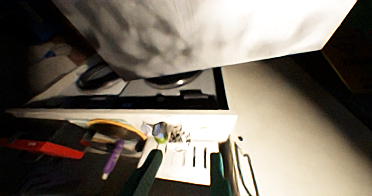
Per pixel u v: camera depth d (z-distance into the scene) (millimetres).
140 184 88
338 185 358
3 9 729
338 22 197
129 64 327
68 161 1039
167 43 264
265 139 486
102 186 854
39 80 1091
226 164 596
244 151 468
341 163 393
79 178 921
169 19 224
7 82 913
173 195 750
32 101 698
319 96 586
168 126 492
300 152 434
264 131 510
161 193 767
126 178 865
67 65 1316
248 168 426
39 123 577
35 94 1065
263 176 403
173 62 304
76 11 232
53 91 795
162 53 286
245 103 631
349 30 761
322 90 608
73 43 1164
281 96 624
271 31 220
